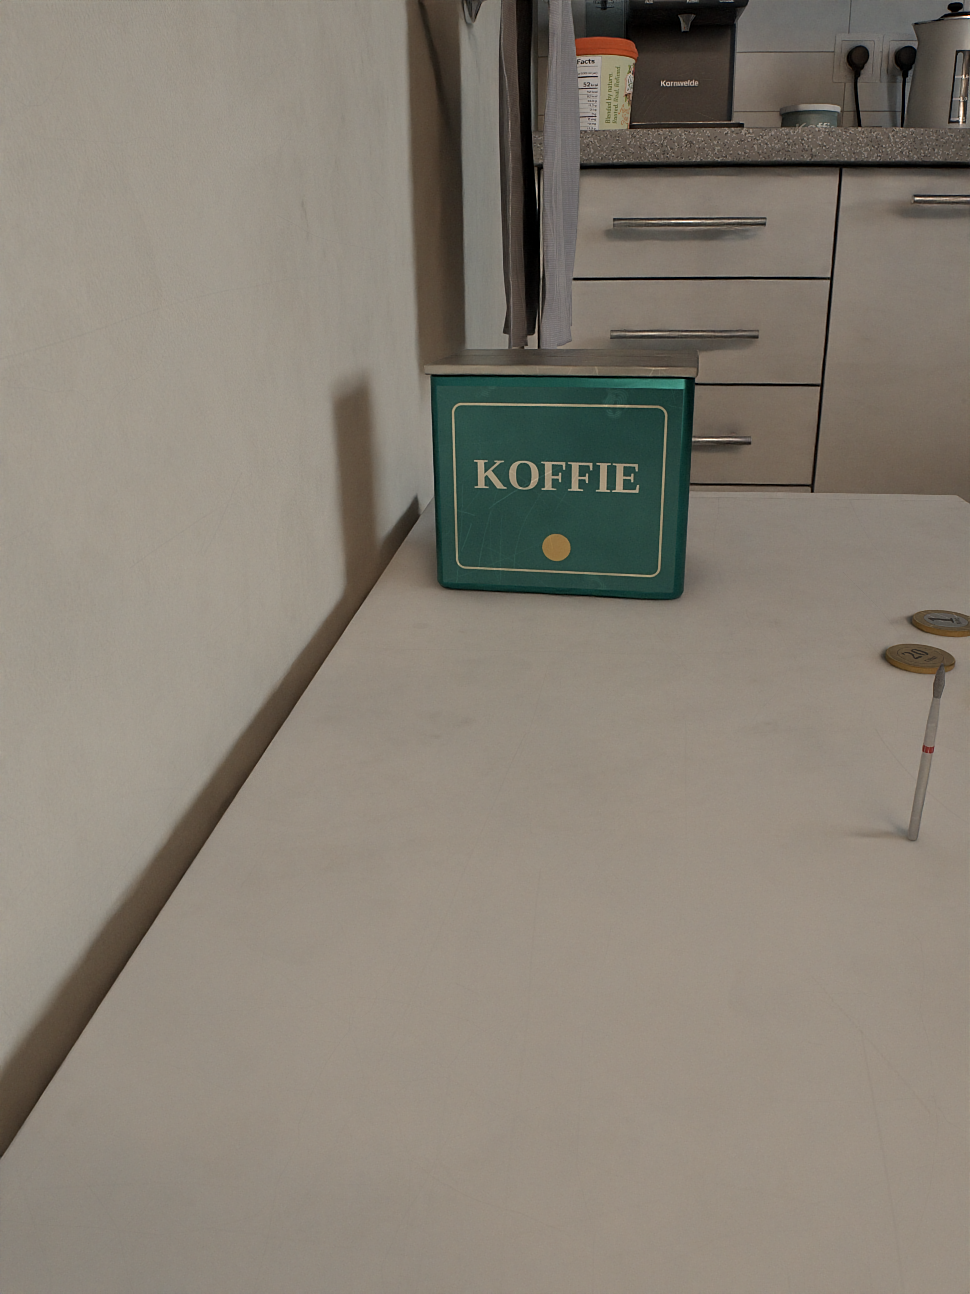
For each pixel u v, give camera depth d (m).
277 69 0.304
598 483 0.369
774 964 0.184
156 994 0.179
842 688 0.302
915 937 0.190
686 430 0.357
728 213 1.286
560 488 0.373
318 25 0.347
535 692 0.304
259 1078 0.160
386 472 0.493
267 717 0.313
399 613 0.374
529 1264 0.128
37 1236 0.132
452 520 0.386
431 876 0.213
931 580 0.402
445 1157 0.145
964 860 0.214
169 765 0.238
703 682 0.309
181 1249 0.130
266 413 0.305
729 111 1.580
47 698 0.182
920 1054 0.161
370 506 0.458
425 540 0.471
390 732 0.279
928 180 1.245
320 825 0.234
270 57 0.297
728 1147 0.145
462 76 0.740
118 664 0.211
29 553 0.175
